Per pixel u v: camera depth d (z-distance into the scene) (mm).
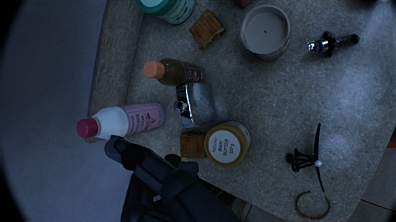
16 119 282
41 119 326
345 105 300
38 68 294
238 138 321
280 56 333
